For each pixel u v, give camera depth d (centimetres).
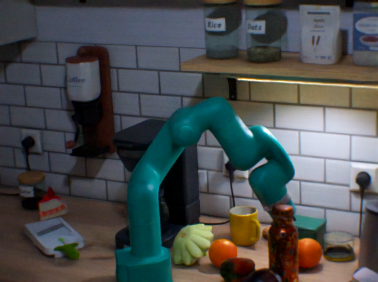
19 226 269.1
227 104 211.1
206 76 256.9
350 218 246.7
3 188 306.3
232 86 252.9
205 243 231.7
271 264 214.5
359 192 243.3
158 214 219.4
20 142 298.9
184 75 260.4
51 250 242.5
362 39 216.2
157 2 258.3
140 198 215.1
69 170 291.8
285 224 211.0
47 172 296.9
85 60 263.8
